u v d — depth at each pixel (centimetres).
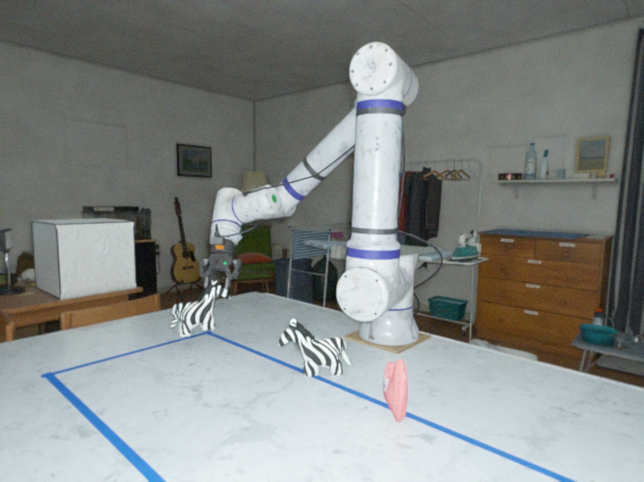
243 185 581.5
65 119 428.7
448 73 419.0
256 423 88.1
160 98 502.5
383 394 101.6
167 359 121.8
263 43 381.4
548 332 335.1
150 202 503.4
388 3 300.9
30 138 407.6
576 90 350.0
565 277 321.4
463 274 424.7
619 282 341.0
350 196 509.7
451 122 420.7
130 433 84.1
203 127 549.9
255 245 564.0
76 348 130.0
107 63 447.2
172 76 491.3
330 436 83.6
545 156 356.2
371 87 110.7
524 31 349.8
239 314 168.5
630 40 325.1
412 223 395.3
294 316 166.5
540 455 78.6
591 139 343.5
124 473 72.2
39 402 96.5
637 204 329.2
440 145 430.0
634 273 320.4
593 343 244.2
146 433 84.2
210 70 465.5
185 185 536.8
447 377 111.7
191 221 547.6
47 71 413.9
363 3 301.2
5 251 204.1
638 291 318.9
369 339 135.2
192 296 513.8
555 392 104.1
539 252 334.7
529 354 264.4
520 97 377.8
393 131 113.6
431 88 431.7
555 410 95.3
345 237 519.6
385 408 94.9
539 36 360.5
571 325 324.2
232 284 490.4
